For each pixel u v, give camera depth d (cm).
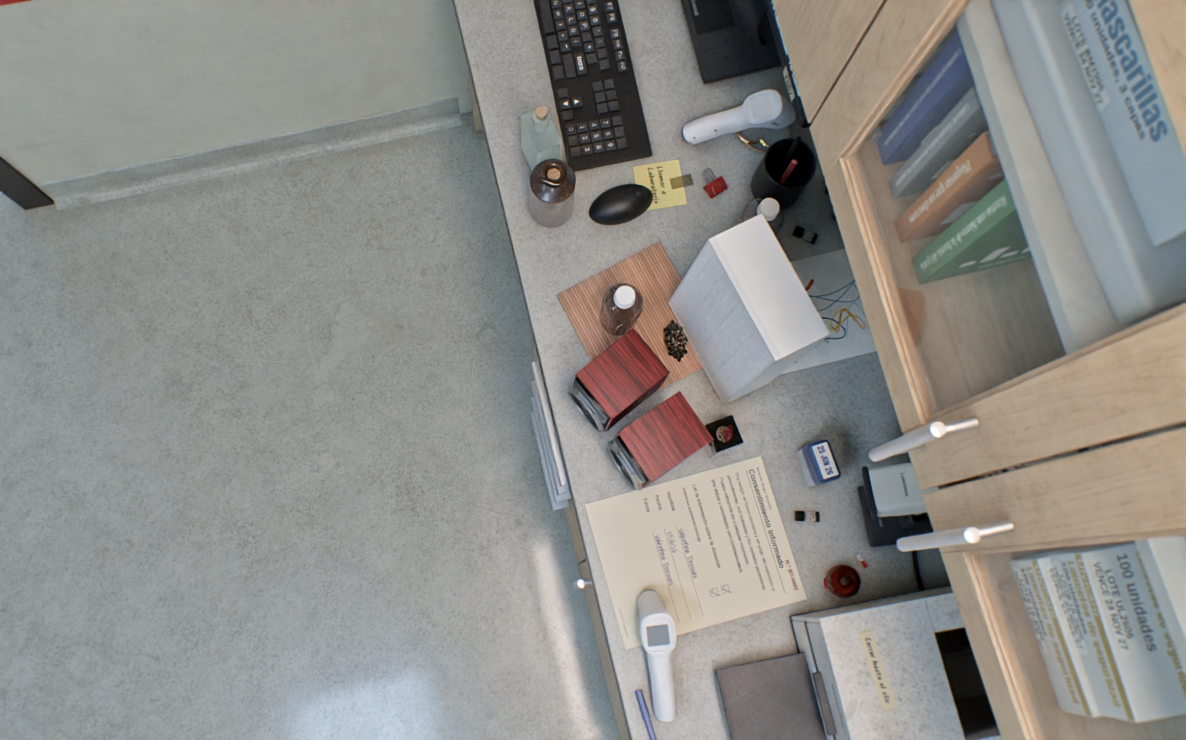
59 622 260.7
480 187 282.4
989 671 105.8
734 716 165.5
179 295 276.3
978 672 162.1
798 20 115.6
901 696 153.2
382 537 264.7
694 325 175.9
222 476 267.4
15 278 277.0
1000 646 102.9
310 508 266.0
